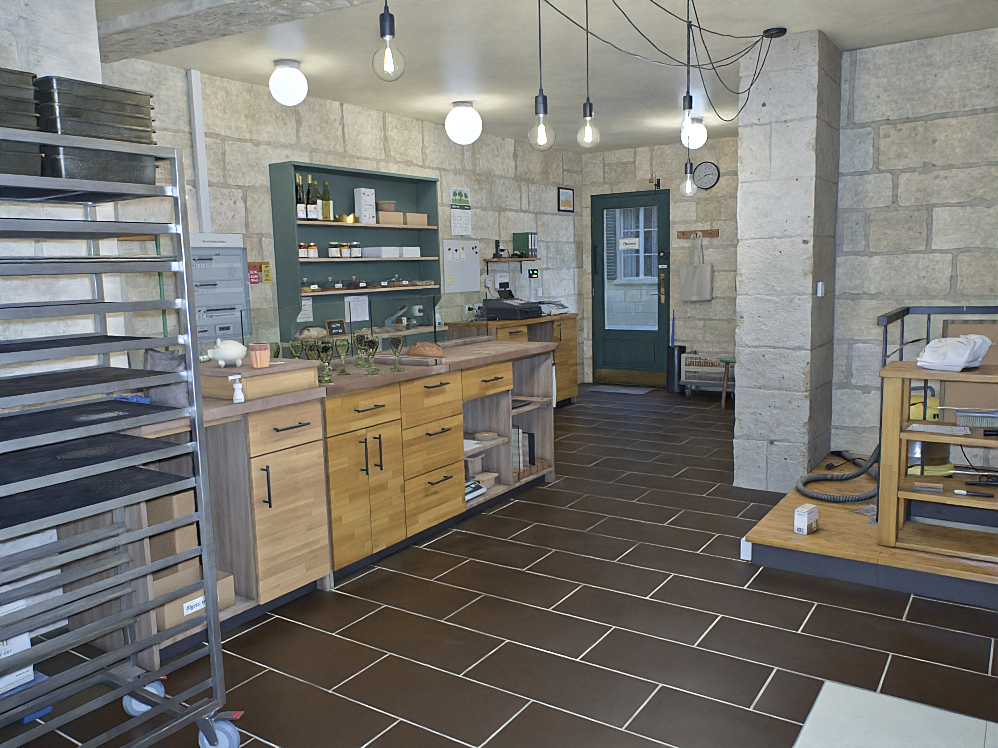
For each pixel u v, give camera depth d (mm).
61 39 3057
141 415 2158
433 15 3897
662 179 8470
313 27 4034
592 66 4991
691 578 3482
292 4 3499
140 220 4586
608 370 9116
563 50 4601
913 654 2767
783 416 4660
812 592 3301
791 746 2265
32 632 3089
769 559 3578
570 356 7770
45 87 1863
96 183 1911
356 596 3390
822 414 4852
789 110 4433
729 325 8263
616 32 4271
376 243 6219
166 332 4658
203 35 3902
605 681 2644
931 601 3185
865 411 4976
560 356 7604
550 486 4984
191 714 2182
